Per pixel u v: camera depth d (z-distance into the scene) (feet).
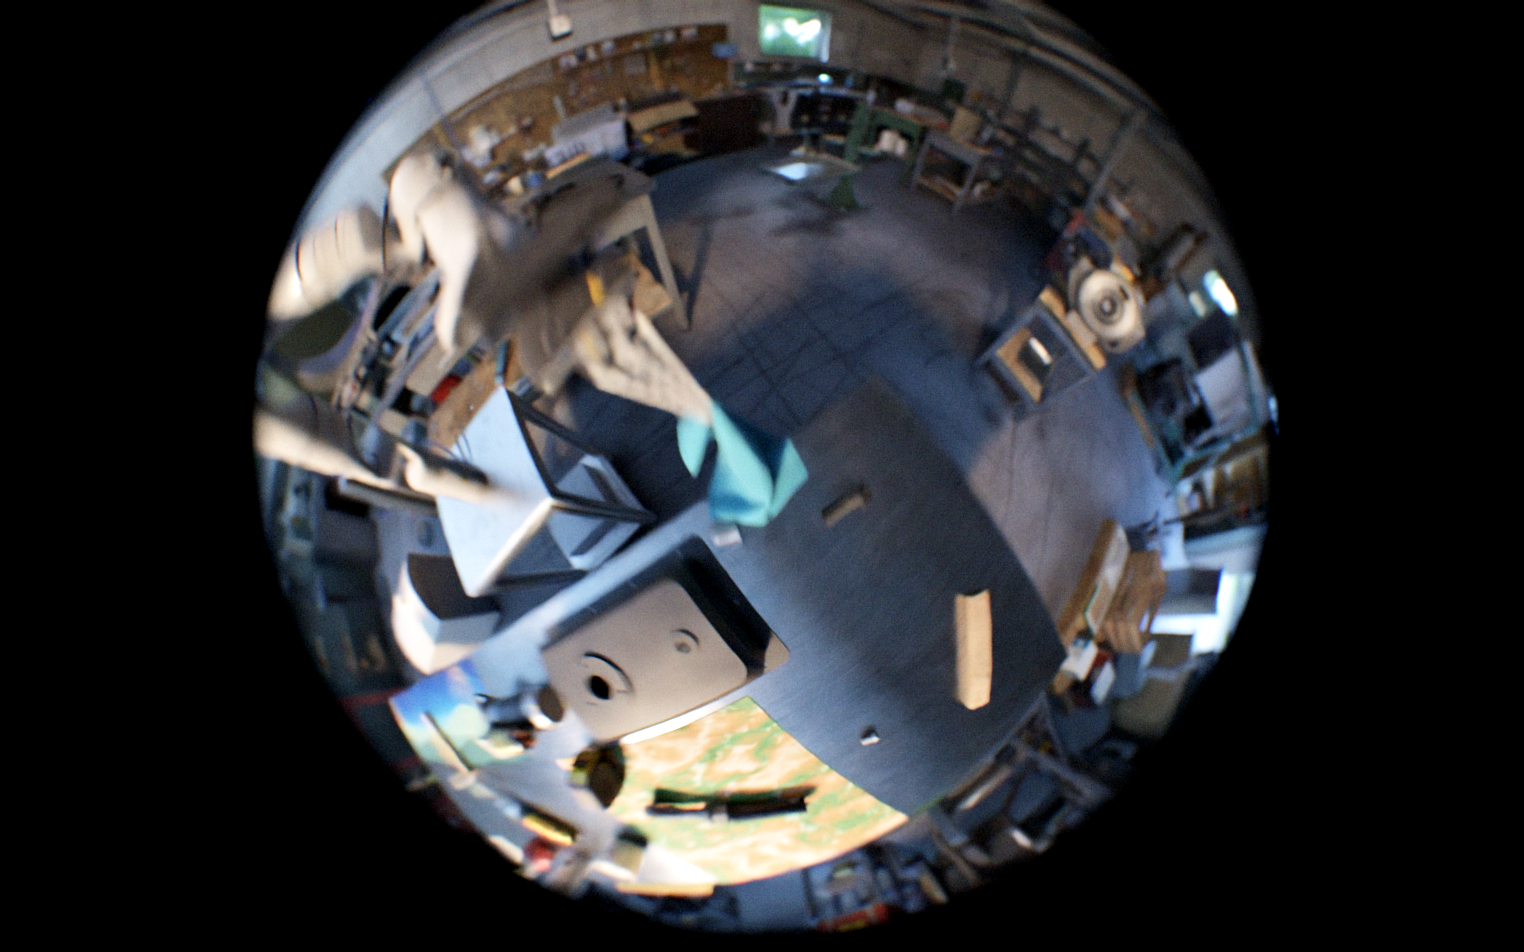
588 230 0.402
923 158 6.044
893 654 0.899
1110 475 3.699
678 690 0.688
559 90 3.481
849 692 0.844
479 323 0.299
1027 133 5.919
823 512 1.101
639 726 0.612
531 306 0.508
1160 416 3.263
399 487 2.122
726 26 3.629
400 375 1.505
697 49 4.389
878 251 5.845
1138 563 2.089
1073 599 2.801
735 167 7.963
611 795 0.442
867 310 5.088
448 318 0.329
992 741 0.591
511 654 0.821
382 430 0.687
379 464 0.639
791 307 5.091
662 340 4.856
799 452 1.228
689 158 8.111
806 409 4.345
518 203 0.368
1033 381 3.783
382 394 1.435
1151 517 3.049
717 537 1.019
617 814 0.437
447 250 0.326
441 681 0.589
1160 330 4.721
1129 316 1.372
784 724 0.792
